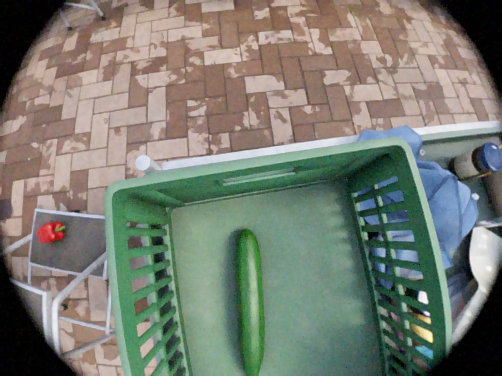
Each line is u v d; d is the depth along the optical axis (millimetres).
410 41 1333
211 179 224
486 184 367
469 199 277
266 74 1258
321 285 332
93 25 1366
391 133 378
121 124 1189
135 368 175
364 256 330
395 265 256
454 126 407
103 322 968
